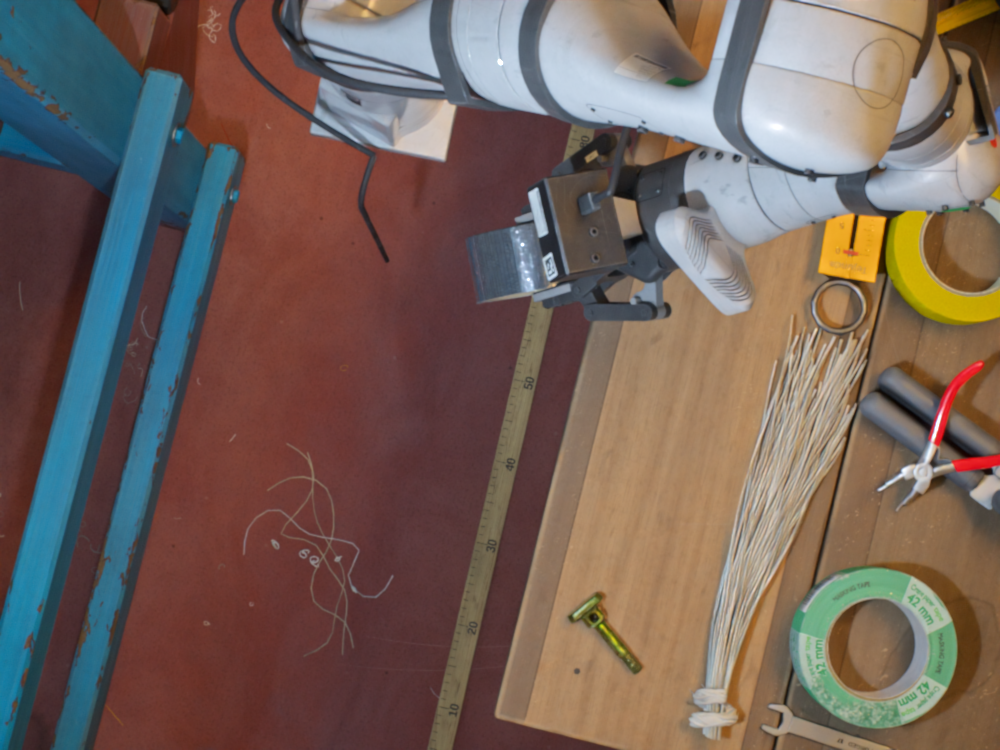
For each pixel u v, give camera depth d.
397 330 2.270
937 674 1.466
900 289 1.514
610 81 0.964
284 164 2.282
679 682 1.511
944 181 1.158
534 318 2.262
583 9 0.995
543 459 2.260
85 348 1.713
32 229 2.279
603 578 1.516
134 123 1.725
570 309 2.270
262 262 2.275
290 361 2.268
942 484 1.519
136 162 1.723
